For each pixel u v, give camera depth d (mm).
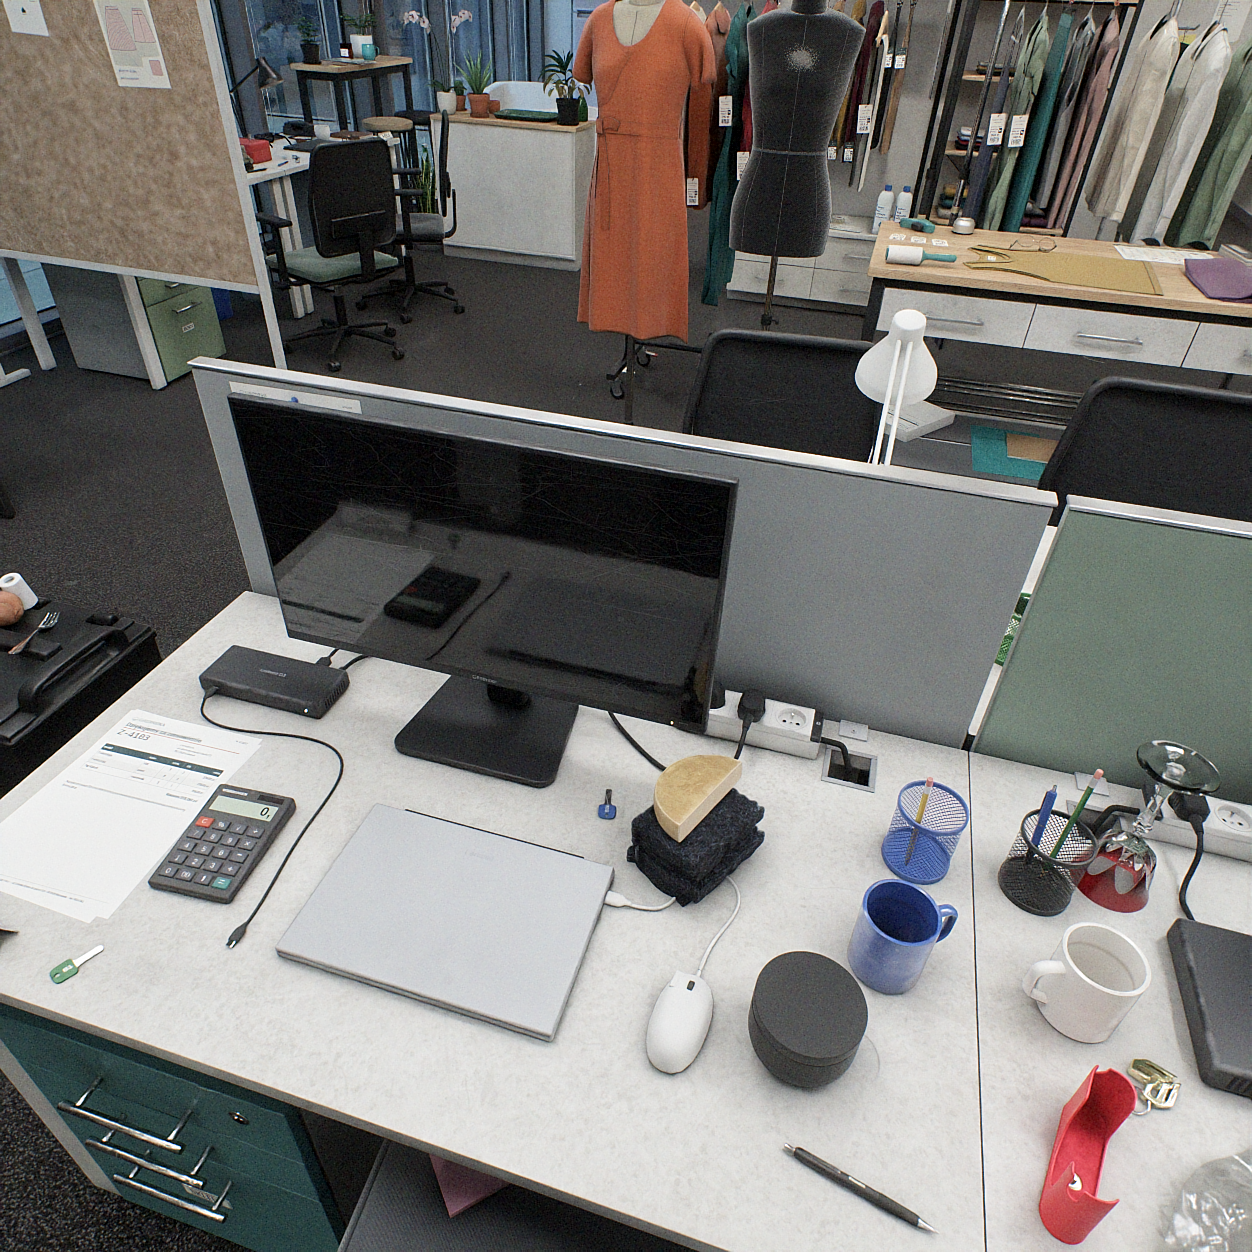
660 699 1092
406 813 1088
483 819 1108
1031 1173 802
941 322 2785
